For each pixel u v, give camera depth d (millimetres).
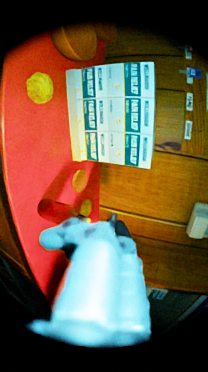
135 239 536
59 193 318
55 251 331
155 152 416
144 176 452
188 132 343
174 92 335
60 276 363
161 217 468
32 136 219
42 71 193
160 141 400
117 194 509
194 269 385
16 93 166
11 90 156
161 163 418
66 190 341
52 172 285
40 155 246
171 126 373
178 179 410
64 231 52
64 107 273
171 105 352
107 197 528
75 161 354
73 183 343
